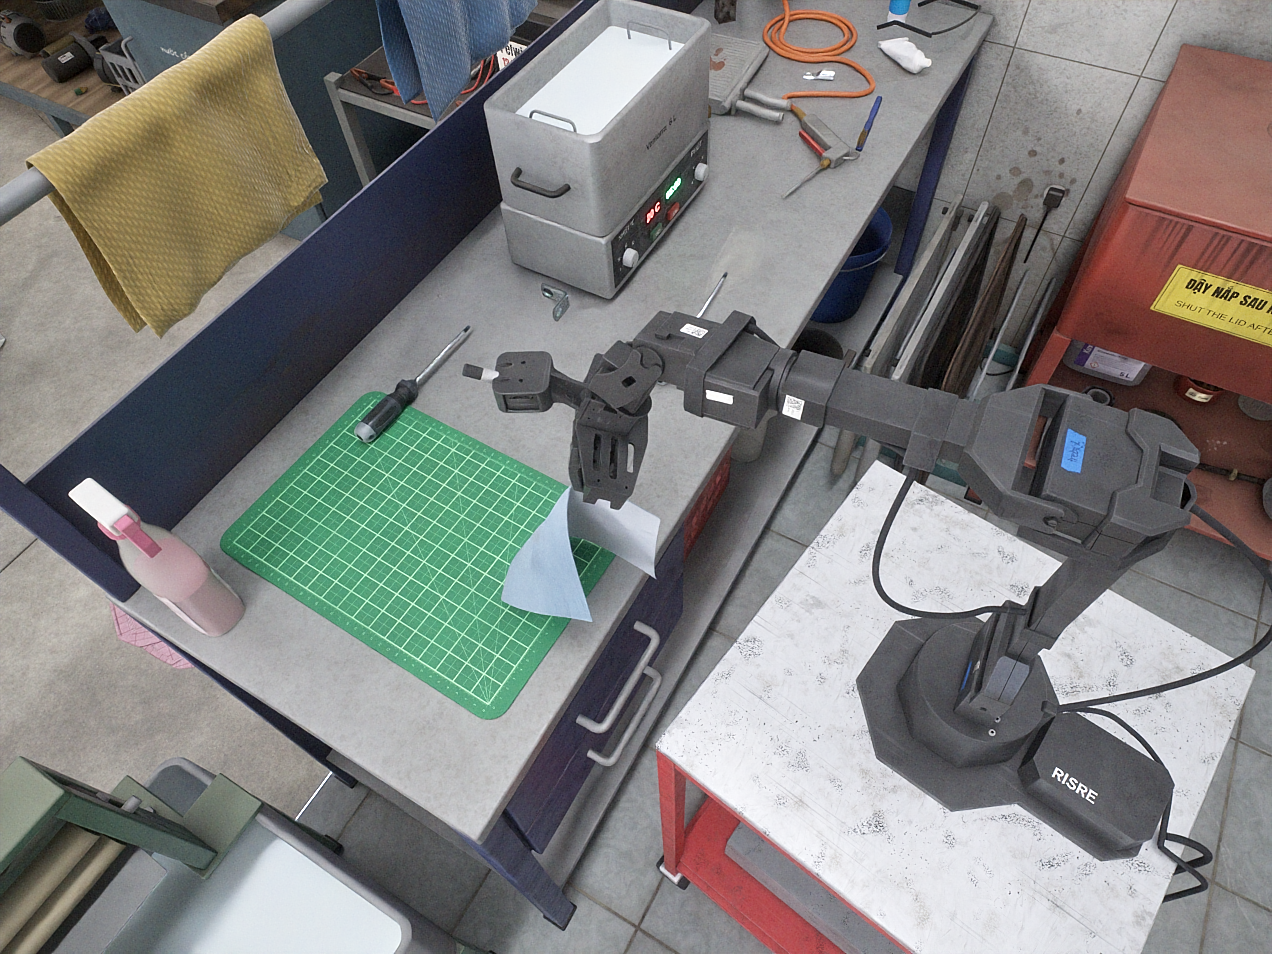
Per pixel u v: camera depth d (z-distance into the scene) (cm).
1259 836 159.1
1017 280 213.4
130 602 100.9
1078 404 55.4
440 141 122.2
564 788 108.8
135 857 93.7
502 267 132.3
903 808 83.3
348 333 121.1
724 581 174.5
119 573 98.3
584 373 118.9
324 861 105.7
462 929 155.7
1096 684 89.6
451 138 124.0
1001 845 81.0
